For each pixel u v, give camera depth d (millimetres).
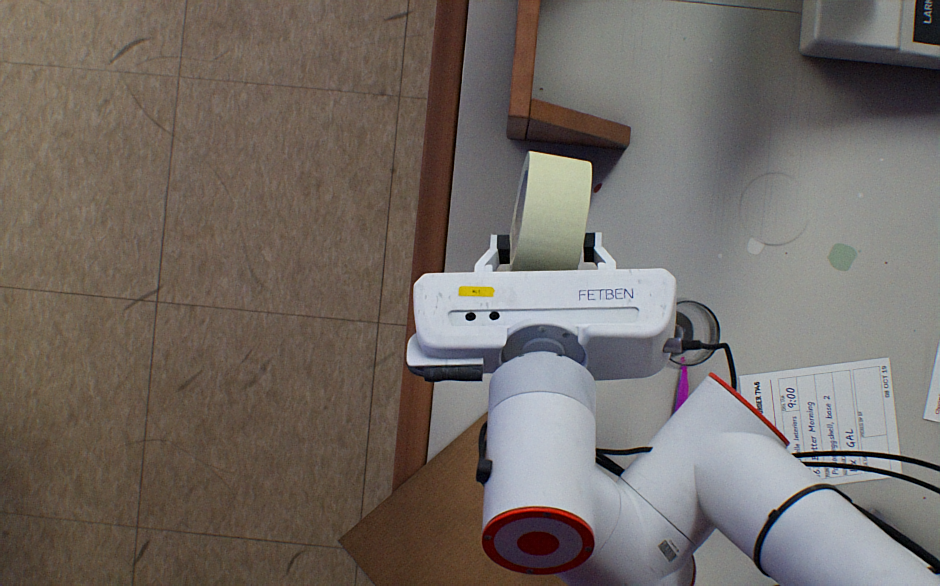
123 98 2778
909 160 1854
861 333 1850
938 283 1851
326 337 2770
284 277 2772
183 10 2781
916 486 1847
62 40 2780
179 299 2772
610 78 1856
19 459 2766
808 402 1848
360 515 2765
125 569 2763
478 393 1849
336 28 2780
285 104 2778
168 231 2774
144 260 2773
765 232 1853
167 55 2779
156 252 2773
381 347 2770
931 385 1848
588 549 1425
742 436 1469
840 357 1850
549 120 1692
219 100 2778
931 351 1850
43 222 2774
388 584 1842
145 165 2776
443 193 1854
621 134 1800
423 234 1853
